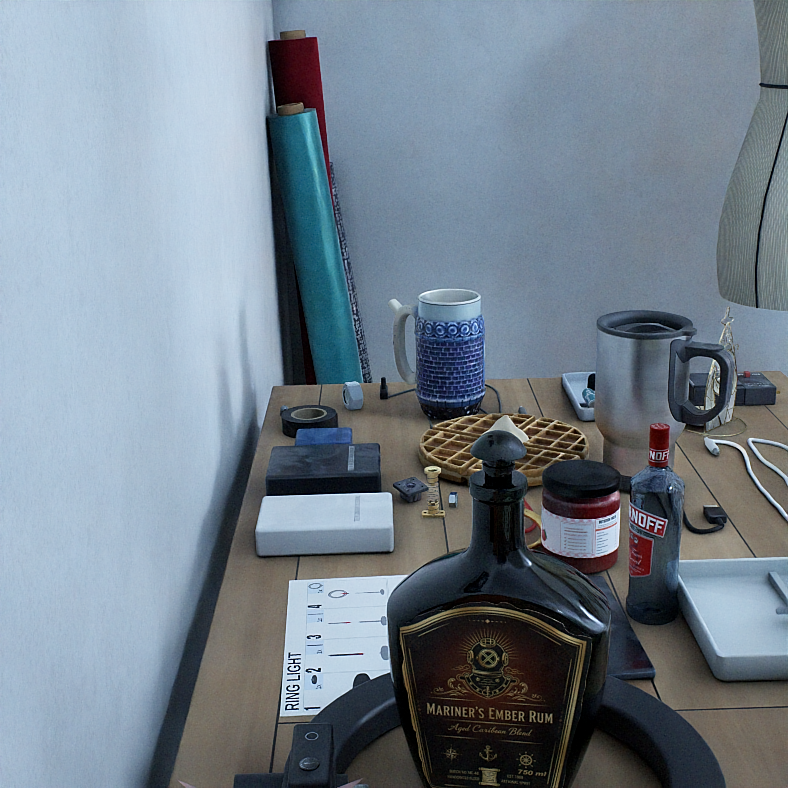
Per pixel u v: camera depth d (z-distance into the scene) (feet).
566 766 2.261
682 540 3.445
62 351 2.024
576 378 4.840
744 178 5.645
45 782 1.850
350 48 6.563
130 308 2.583
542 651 2.182
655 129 6.726
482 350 4.428
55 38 2.041
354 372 6.319
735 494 3.750
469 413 4.462
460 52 6.579
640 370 3.596
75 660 2.047
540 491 3.815
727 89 6.664
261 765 2.477
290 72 6.008
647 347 3.570
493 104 6.669
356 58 6.580
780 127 5.488
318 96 6.097
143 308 2.723
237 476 4.343
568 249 6.931
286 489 3.715
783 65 5.429
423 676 2.239
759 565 3.162
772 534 3.467
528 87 6.643
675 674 2.767
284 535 3.387
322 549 3.403
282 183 5.982
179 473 3.130
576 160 6.773
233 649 2.928
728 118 6.714
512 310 7.039
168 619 2.913
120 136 2.535
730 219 5.724
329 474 3.709
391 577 3.268
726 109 6.698
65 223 2.069
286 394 4.837
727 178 6.818
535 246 6.923
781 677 2.719
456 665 2.219
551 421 4.266
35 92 1.911
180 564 3.104
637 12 6.529
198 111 3.661
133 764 2.475
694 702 2.655
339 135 6.708
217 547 3.782
